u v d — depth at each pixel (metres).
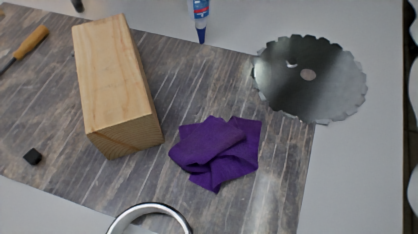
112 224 0.368
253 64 0.530
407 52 1.721
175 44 0.566
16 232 0.400
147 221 0.399
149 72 0.533
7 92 0.524
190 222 0.396
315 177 0.423
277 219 0.393
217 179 0.404
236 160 0.435
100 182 0.430
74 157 0.452
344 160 0.435
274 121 0.471
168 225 0.395
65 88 0.523
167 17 0.611
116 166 0.442
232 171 0.422
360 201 0.403
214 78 0.520
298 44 0.551
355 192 0.410
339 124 0.466
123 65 0.425
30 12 0.635
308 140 0.451
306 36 0.562
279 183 0.419
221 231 0.389
